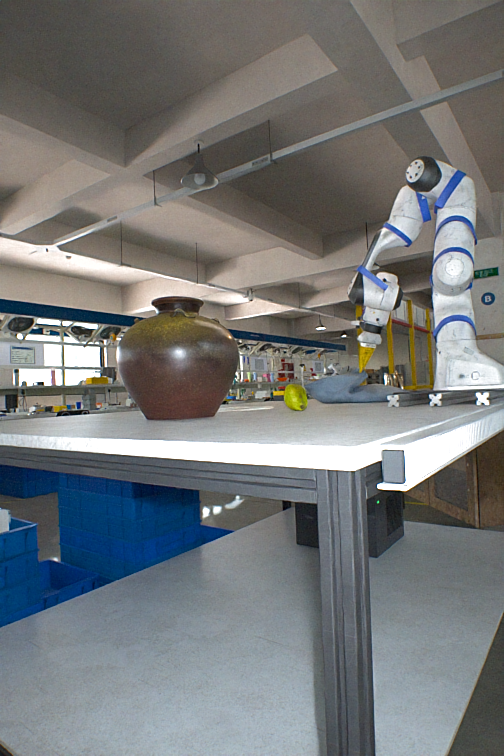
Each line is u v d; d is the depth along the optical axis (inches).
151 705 38.58
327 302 499.60
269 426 29.44
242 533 87.05
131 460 25.01
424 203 57.98
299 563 70.47
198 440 22.47
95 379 256.08
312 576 65.23
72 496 87.19
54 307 218.14
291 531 86.93
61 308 221.15
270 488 19.68
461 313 51.99
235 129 159.45
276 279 347.93
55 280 392.79
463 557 69.05
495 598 55.02
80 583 74.22
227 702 38.68
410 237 59.47
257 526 91.21
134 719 36.84
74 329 266.55
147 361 40.58
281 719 36.26
